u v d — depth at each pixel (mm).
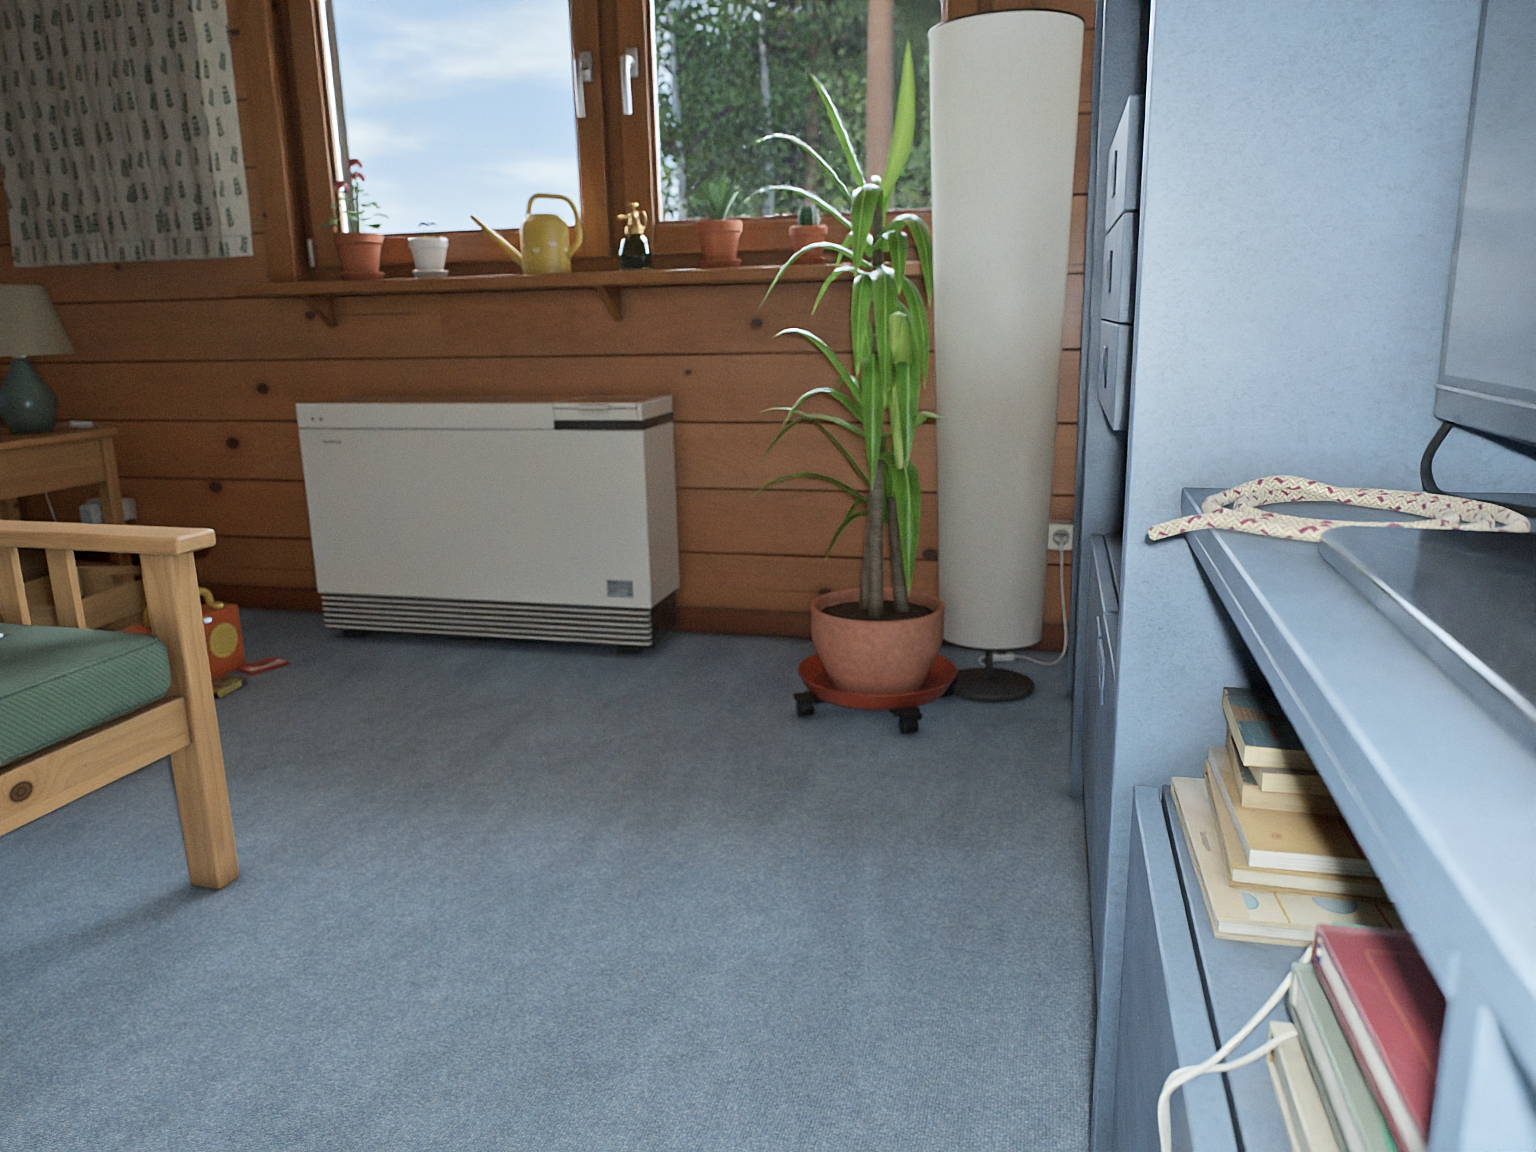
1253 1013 579
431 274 2816
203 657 1614
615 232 2826
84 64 2814
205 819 1642
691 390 2821
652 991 1396
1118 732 858
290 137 2972
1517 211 609
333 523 2887
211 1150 1144
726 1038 1302
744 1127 1160
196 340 3160
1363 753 334
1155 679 841
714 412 2819
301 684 2611
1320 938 477
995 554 2291
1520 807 290
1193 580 818
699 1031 1316
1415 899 287
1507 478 750
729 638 2901
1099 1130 940
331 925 1566
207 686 1623
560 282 2687
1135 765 860
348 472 2840
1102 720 1298
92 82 2809
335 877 1701
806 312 2702
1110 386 1388
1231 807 734
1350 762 347
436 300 2943
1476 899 247
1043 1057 1257
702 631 2953
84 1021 1362
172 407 3233
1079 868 1676
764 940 1504
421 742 2236
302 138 2987
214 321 3131
